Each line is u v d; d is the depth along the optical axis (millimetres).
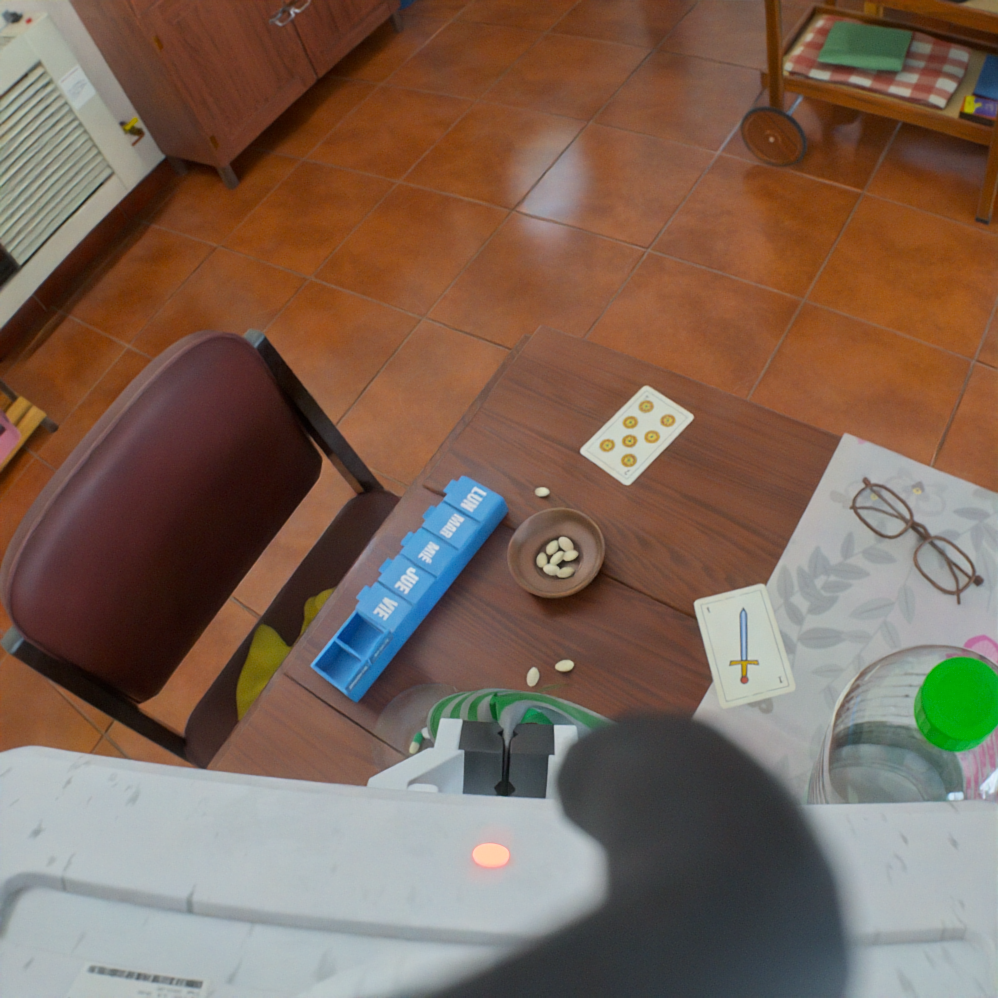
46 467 2089
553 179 2181
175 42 2091
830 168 1998
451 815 142
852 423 1638
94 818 131
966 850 133
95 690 982
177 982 98
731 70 2274
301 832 134
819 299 1805
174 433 914
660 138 2183
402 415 1895
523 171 2224
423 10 2819
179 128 2356
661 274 1935
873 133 2033
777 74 1828
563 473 822
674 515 774
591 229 2057
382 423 1896
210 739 1089
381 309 2077
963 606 670
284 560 1774
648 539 769
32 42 1905
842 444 766
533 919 118
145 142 2491
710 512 768
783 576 720
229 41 2228
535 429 855
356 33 2585
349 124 2530
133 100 2362
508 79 2468
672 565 751
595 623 740
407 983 88
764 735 658
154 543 958
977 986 104
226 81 2282
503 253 2080
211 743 1087
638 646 721
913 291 1762
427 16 2788
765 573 727
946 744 326
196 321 2222
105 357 2246
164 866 122
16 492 2073
